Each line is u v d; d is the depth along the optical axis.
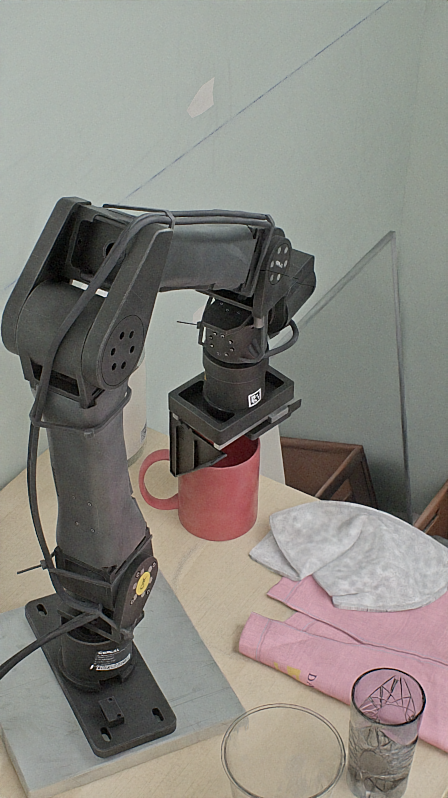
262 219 1.190
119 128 1.468
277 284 1.246
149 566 1.211
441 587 1.384
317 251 2.033
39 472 1.514
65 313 1.014
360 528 1.421
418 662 1.298
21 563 1.409
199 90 1.582
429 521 2.601
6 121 1.299
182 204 1.640
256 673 1.306
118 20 1.398
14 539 1.435
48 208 1.406
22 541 1.433
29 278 1.032
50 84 1.337
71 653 1.236
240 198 1.763
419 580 1.392
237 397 1.314
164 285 1.092
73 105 1.382
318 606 1.367
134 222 1.019
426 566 1.408
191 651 1.300
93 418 1.056
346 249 2.127
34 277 1.031
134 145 1.505
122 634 1.209
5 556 1.416
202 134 1.624
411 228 2.286
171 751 1.232
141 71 1.466
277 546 1.424
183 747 1.237
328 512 1.442
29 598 1.372
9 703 1.250
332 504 1.438
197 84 1.575
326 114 1.898
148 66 1.475
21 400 1.486
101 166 1.463
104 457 1.096
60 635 1.205
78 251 1.061
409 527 1.430
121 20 1.403
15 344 1.037
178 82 1.538
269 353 1.284
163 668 1.284
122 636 1.211
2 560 1.411
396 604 1.363
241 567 1.411
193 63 1.551
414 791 1.209
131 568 1.192
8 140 1.311
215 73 1.601
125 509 1.158
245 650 1.314
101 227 1.060
